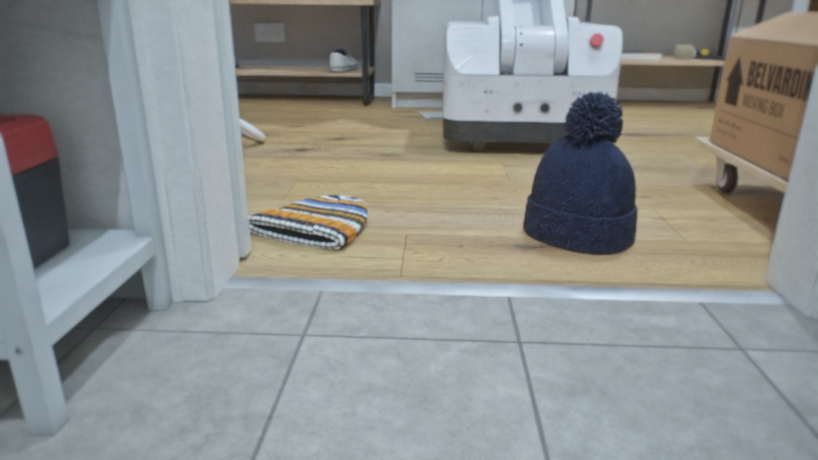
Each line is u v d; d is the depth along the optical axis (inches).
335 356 30.64
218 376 28.90
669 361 30.48
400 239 45.99
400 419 26.03
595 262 42.20
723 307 36.03
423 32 99.11
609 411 26.67
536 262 42.10
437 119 94.42
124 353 30.72
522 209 53.04
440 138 80.98
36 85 32.27
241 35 115.22
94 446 24.28
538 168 46.30
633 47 112.73
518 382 28.67
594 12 110.85
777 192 58.65
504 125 70.31
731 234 47.66
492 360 30.42
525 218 47.21
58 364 29.74
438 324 33.80
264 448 24.26
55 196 30.26
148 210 32.72
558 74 77.23
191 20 31.89
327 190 57.91
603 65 67.90
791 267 36.52
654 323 34.13
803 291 35.28
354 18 113.16
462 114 69.94
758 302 36.64
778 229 37.99
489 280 39.28
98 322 33.67
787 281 36.89
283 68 111.30
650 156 72.31
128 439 24.68
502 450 24.27
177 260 35.08
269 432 25.16
